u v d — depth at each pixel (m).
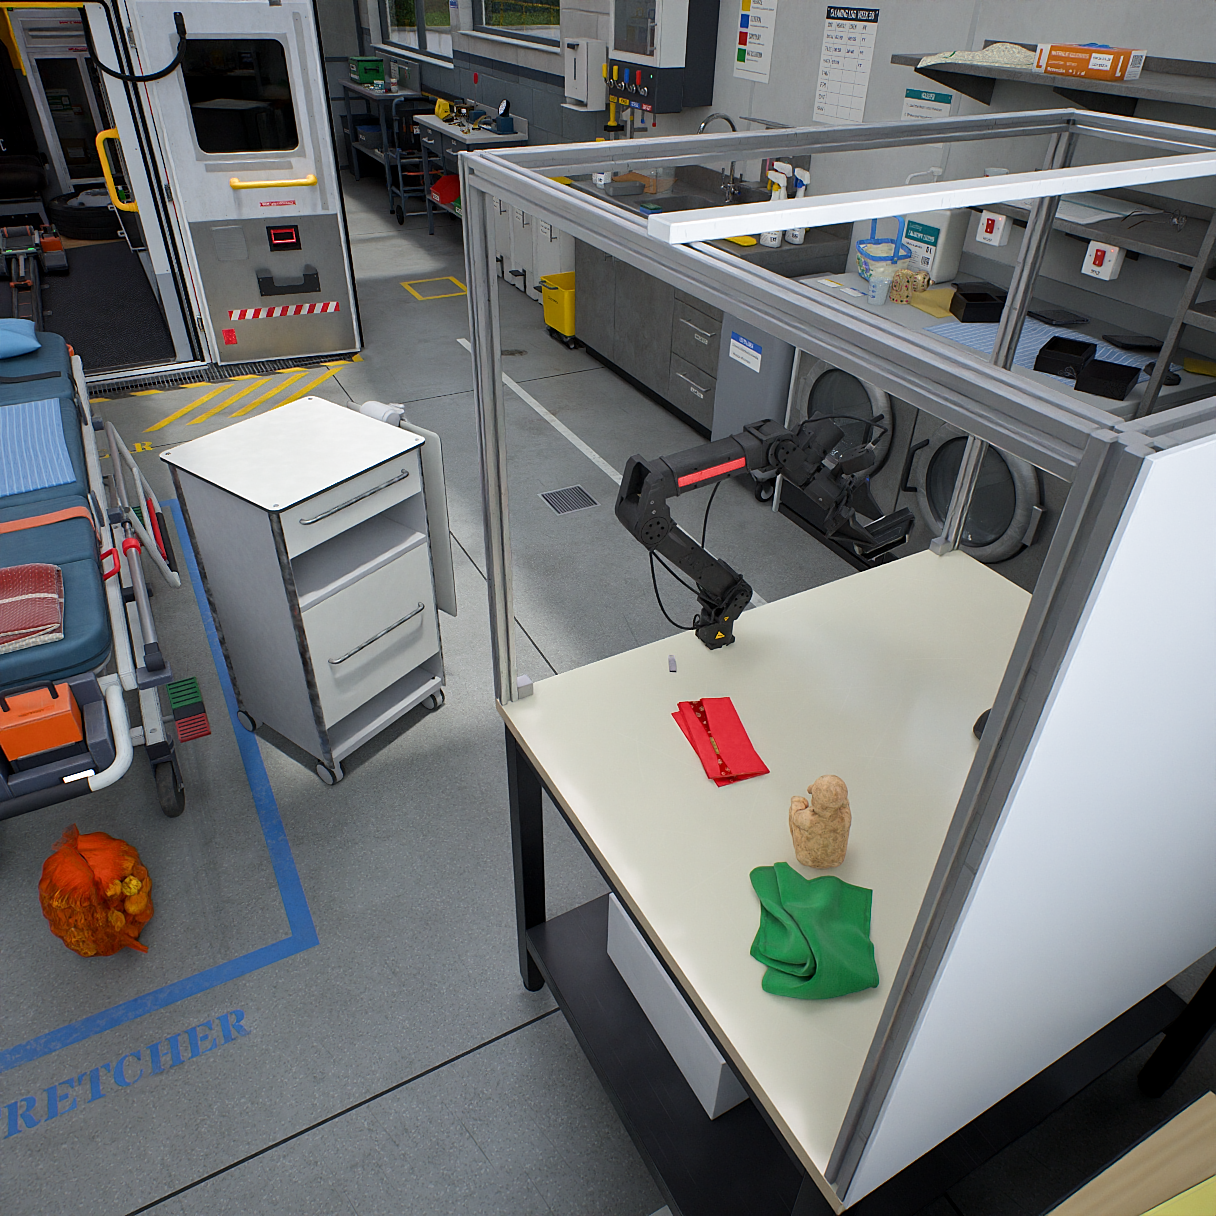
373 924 2.104
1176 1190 0.895
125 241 6.872
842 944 1.130
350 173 9.105
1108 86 2.292
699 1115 1.545
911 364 0.537
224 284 4.640
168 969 2.001
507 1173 1.681
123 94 4.197
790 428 3.490
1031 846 0.617
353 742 2.423
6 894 2.150
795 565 3.387
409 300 5.854
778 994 1.086
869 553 1.560
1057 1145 1.740
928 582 1.830
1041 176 0.903
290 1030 1.894
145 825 2.326
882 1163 0.881
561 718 1.483
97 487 2.309
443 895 2.172
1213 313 2.145
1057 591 0.496
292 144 8.615
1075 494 0.465
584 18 5.142
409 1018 1.921
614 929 1.714
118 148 4.868
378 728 2.483
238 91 4.336
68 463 2.214
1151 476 0.429
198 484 2.081
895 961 1.134
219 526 2.117
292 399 4.534
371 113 9.107
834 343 0.598
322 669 2.221
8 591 1.736
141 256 5.232
